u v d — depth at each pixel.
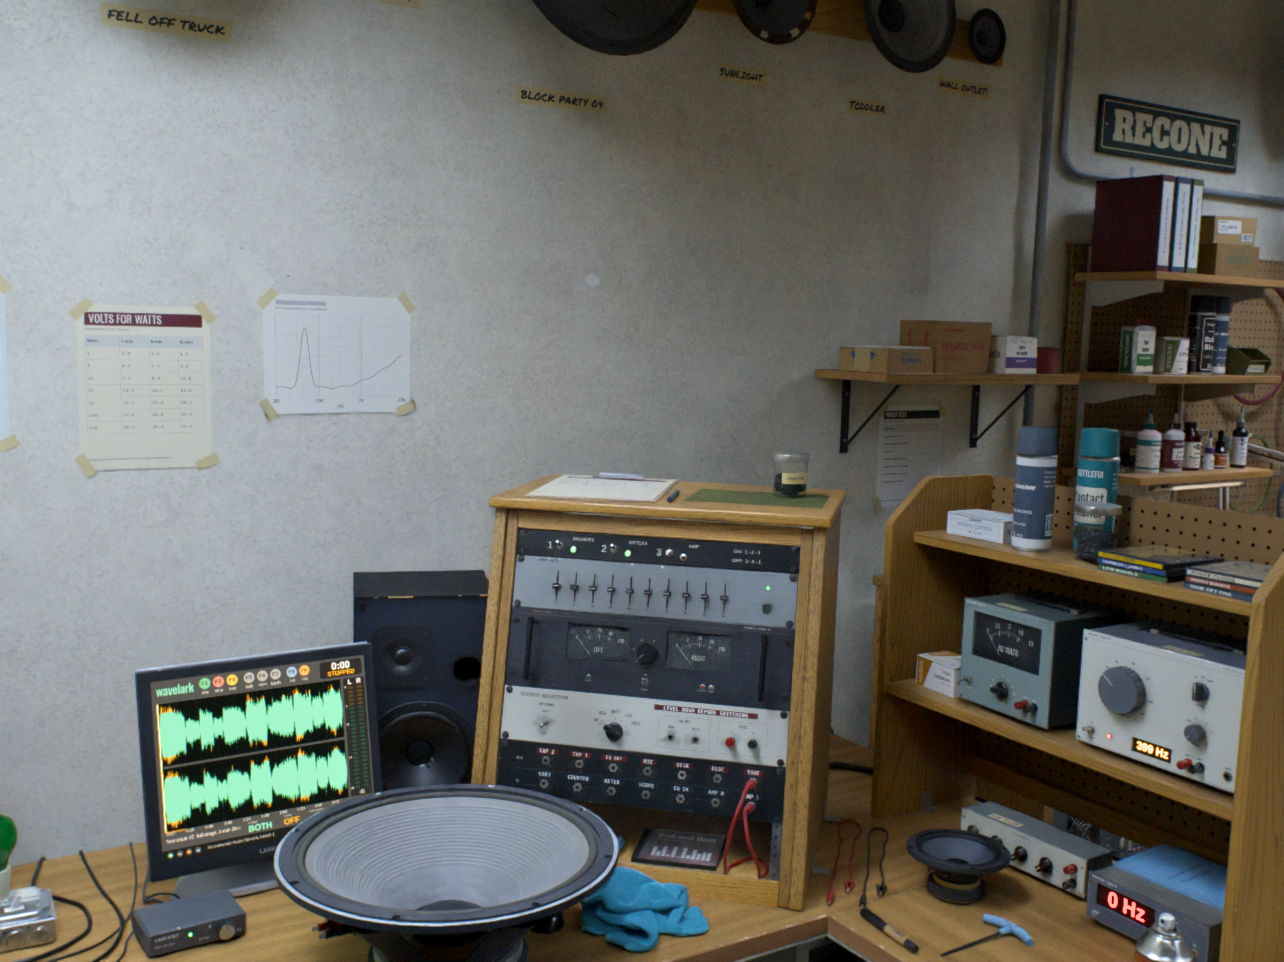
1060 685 2.046
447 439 2.469
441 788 1.930
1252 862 1.751
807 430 2.954
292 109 2.233
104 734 2.191
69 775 2.168
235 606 2.286
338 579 2.384
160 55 2.107
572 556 2.131
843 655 3.102
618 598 2.106
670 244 2.689
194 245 2.173
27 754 2.128
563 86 2.510
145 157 2.114
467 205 2.432
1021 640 2.086
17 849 2.138
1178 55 3.504
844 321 2.974
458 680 2.244
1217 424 3.768
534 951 1.830
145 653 2.211
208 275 2.191
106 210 2.092
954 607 2.401
